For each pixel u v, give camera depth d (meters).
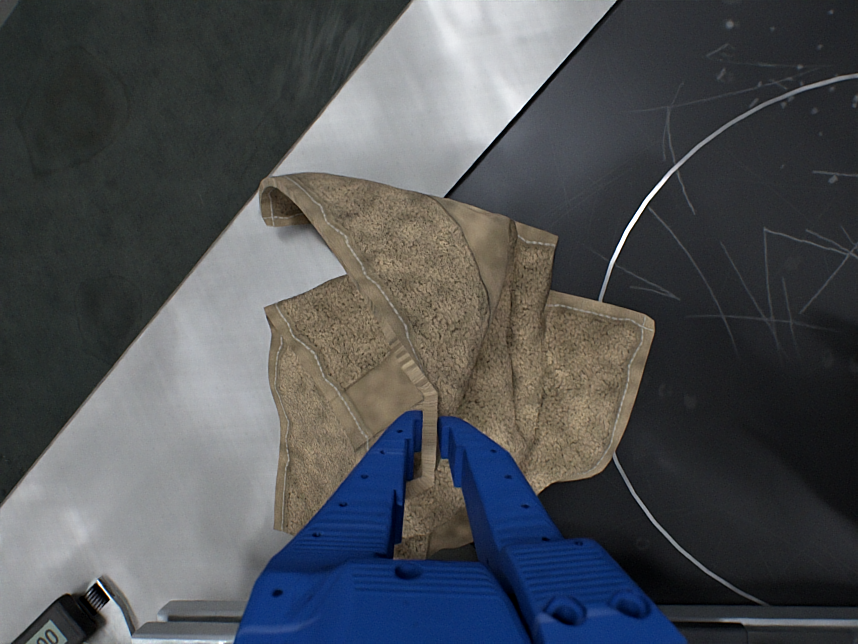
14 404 1.320
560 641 0.070
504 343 0.213
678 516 0.234
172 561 0.307
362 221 0.194
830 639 0.205
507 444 0.209
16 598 0.325
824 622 0.216
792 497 0.227
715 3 0.222
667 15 0.225
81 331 1.281
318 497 0.280
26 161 1.282
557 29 0.261
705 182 0.226
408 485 0.143
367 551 0.096
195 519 0.304
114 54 1.233
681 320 0.230
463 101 0.270
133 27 1.223
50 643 0.305
